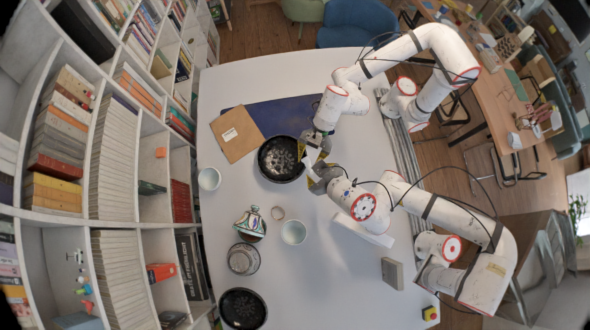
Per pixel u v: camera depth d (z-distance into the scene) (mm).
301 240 902
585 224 1175
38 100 361
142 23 710
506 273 297
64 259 324
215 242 928
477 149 1963
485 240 387
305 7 1657
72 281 309
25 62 181
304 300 866
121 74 609
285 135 997
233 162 1027
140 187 713
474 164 1914
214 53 2051
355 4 1546
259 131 1067
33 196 200
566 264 689
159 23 884
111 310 361
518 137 1166
